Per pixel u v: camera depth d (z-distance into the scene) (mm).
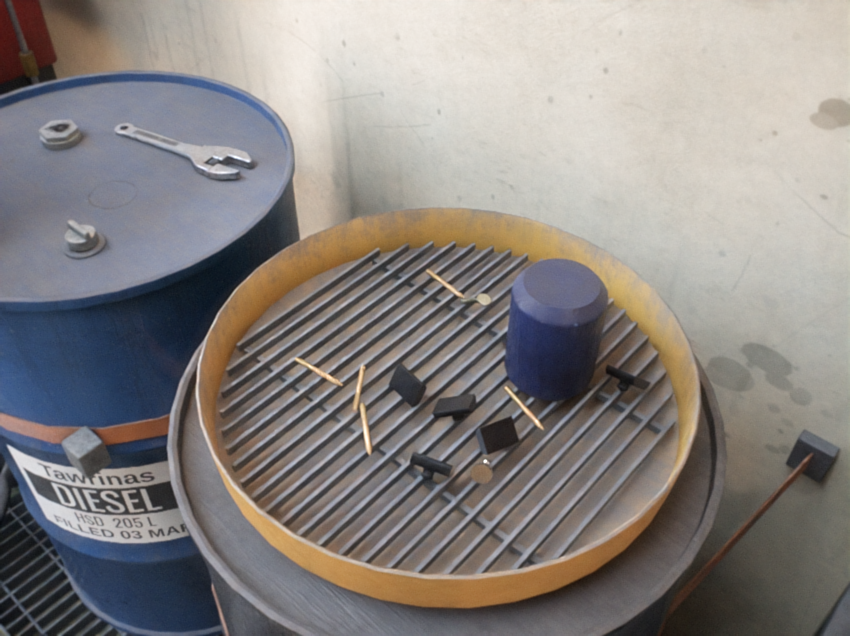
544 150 1199
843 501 1170
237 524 792
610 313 962
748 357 1148
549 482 806
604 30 1031
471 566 734
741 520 1330
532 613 729
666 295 1189
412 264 1026
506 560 739
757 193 1008
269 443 809
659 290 1193
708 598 1496
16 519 1794
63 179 1200
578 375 815
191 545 1400
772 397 1157
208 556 749
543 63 1120
